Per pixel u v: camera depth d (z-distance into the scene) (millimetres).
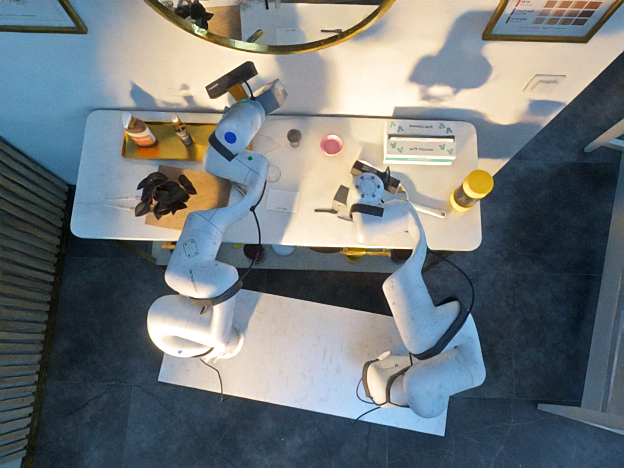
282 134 1587
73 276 2385
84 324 2330
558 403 2241
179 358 1566
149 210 1468
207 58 1323
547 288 2367
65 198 2358
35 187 2103
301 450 2196
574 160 2524
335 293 2363
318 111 1595
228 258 2181
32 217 2088
